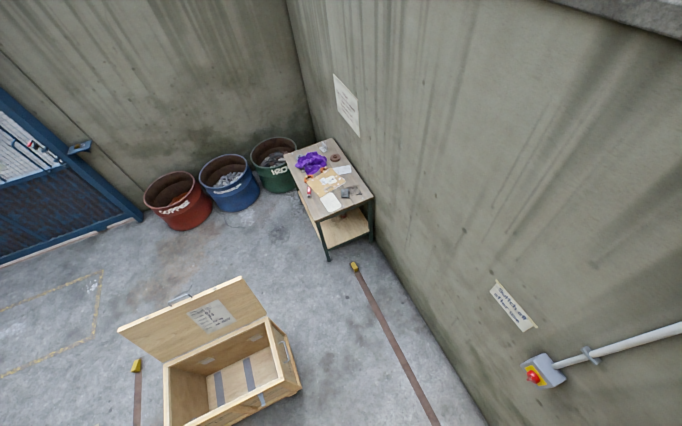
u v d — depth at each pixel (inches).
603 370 33.78
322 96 105.10
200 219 129.79
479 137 38.03
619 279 27.76
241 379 85.99
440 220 57.12
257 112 127.59
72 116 100.48
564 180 29.12
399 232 83.32
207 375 87.25
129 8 86.82
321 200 92.52
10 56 83.79
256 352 90.33
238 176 134.73
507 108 32.17
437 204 55.74
